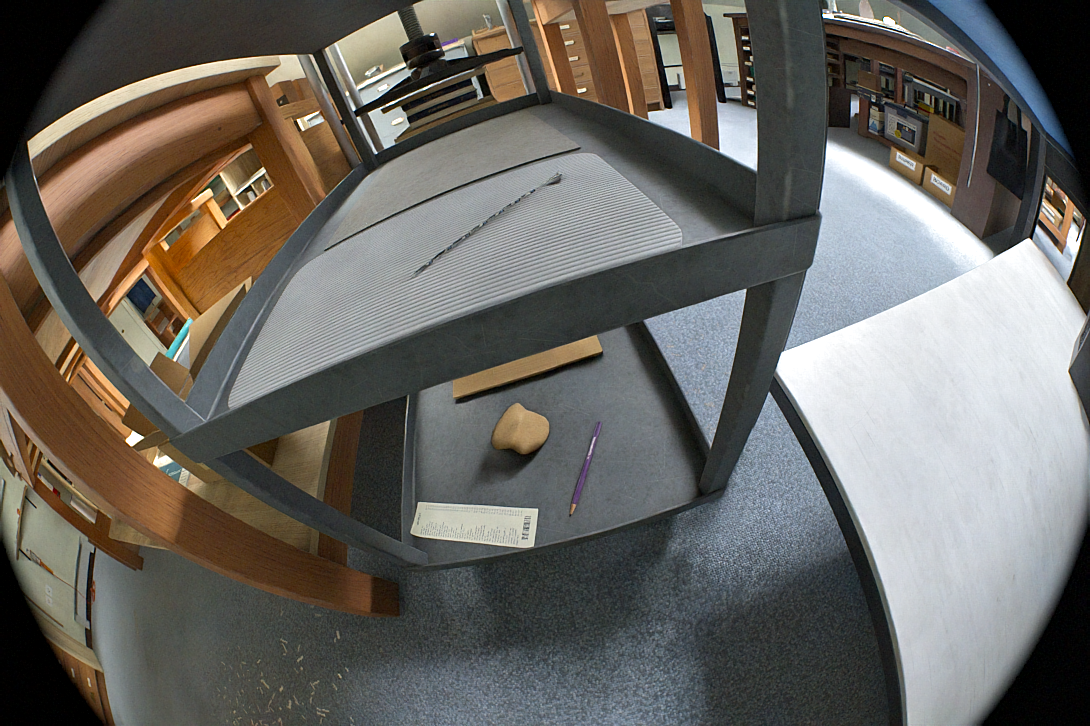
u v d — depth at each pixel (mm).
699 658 362
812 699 239
